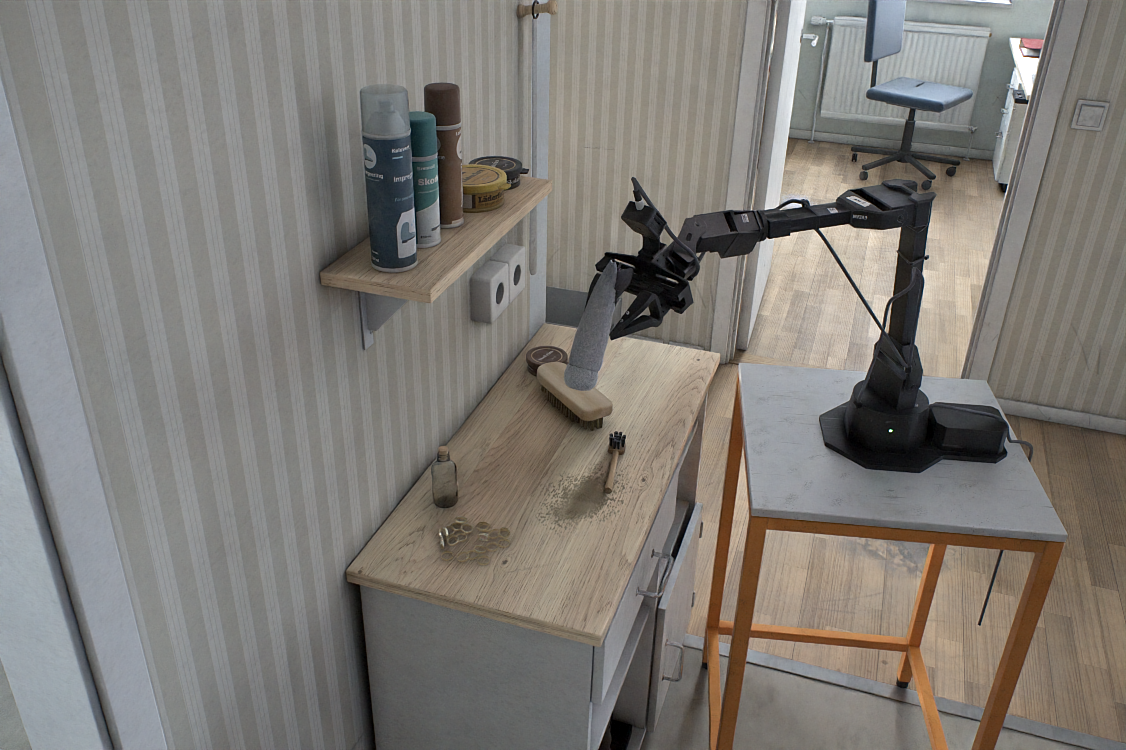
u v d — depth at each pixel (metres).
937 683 2.265
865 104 5.834
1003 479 1.597
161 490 0.997
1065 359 3.177
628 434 1.750
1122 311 3.053
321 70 1.140
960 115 5.696
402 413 1.519
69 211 0.819
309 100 1.127
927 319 3.932
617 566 1.442
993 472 1.613
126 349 0.912
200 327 1.011
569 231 3.534
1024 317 3.158
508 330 1.922
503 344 1.909
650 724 2.050
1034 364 3.216
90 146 0.828
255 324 1.103
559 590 1.394
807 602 2.490
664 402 1.849
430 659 1.472
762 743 2.106
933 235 4.739
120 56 0.842
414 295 1.182
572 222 3.514
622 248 3.498
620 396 1.864
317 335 1.236
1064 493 2.924
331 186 1.205
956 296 4.131
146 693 1.012
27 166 0.770
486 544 1.478
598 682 1.384
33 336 0.790
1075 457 3.093
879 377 1.654
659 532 1.640
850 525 1.513
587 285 3.610
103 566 0.916
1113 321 3.076
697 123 3.210
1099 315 3.081
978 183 5.446
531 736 1.479
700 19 3.059
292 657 1.321
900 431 1.617
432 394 1.619
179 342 0.983
